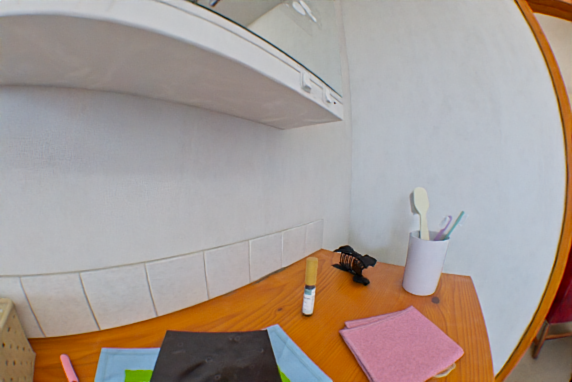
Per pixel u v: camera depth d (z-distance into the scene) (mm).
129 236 212
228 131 333
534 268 264
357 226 772
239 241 361
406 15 544
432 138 566
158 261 237
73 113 141
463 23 386
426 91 560
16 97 66
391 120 666
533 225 294
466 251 476
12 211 78
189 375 132
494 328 328
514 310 286
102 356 110
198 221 298
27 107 85
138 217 223
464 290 264
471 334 148
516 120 332
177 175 268
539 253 258
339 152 684
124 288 192
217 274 315
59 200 136
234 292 338
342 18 749
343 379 144
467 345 133
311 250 552
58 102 121
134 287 204
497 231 400
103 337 141
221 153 326
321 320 262
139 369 119
